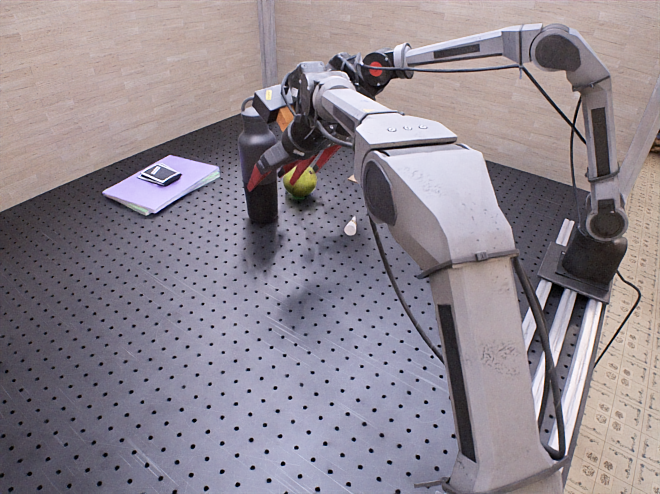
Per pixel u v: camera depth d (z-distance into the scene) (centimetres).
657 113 81.8
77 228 84.1
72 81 91.7
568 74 53.4
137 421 50.4
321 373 57.2
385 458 47.6
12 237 81.2
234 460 47.0
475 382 25.9
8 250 77.7
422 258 28.9
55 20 83.1
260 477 45.5
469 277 26.1
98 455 46.6
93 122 100.0
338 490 44.5
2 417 49.5
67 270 73.3
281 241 81.6
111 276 72.3
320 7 120.0
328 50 126.1
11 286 69.4
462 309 26.2
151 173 96.2
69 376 55.3
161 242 80.7
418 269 75.5
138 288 70.0
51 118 91.0
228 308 66.8
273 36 134.0
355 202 94.0
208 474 45.5
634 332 166.8
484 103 106.8
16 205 91.4
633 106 86.3
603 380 147.5
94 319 64.0
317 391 54.8
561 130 98.6
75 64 90.7
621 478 117.6
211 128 129.2
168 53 109.6
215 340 61.4
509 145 108.5
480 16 96.2
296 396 54.1
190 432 49.6
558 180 105.2
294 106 62.2
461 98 109.8
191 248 79.3
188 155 112.9
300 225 86.2
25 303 66.2
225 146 118.0
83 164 102.0
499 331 26.2
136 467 45.7
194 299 68.2
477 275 26.2
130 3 95.2
